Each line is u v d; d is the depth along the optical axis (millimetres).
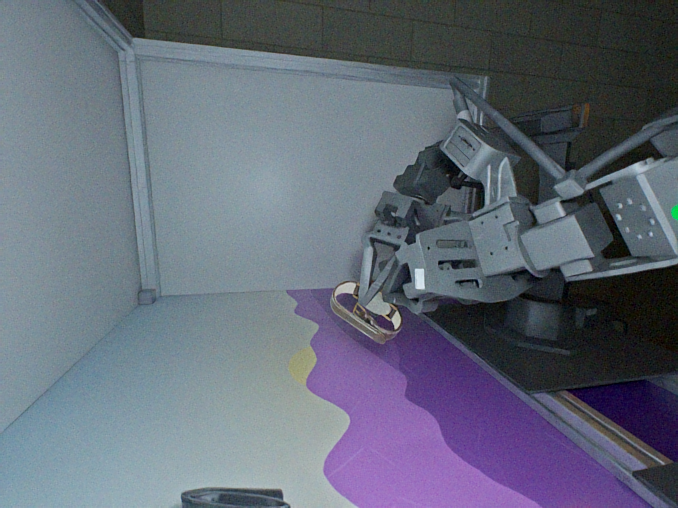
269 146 1020
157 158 961
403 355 692
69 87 636
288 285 1123
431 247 226
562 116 522
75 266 641
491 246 243
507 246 233
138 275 961
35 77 540
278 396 547
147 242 963
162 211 992
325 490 377
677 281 2719
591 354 615
